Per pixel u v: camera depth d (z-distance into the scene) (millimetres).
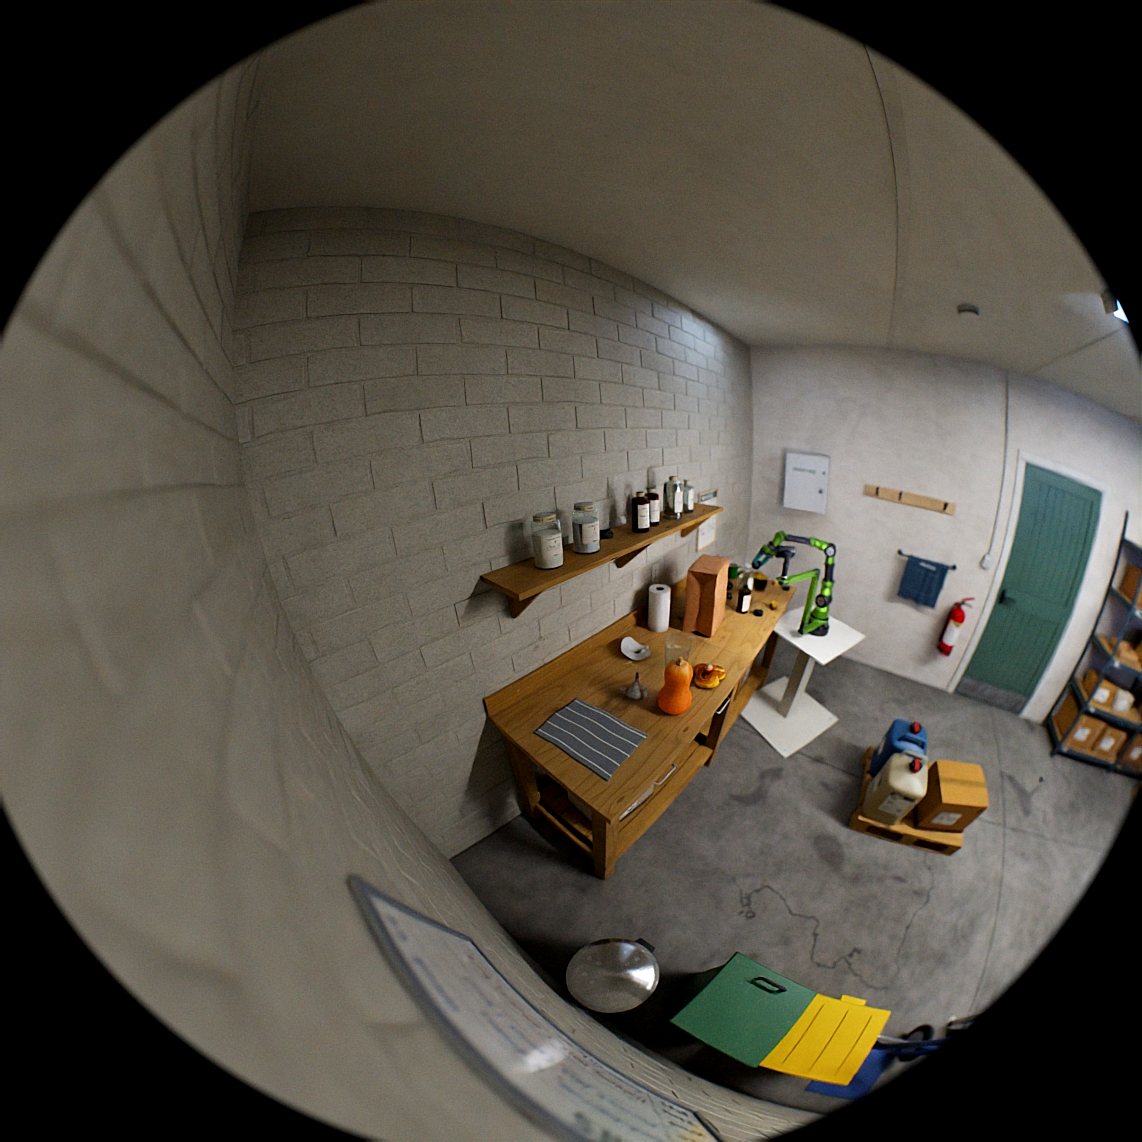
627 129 305
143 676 91
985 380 870
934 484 1497
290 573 686
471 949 335
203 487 278
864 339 1405
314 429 646
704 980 492
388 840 504
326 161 233
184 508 206
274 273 408
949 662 1602
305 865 161
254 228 296
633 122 278
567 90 184
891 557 1928
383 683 929
